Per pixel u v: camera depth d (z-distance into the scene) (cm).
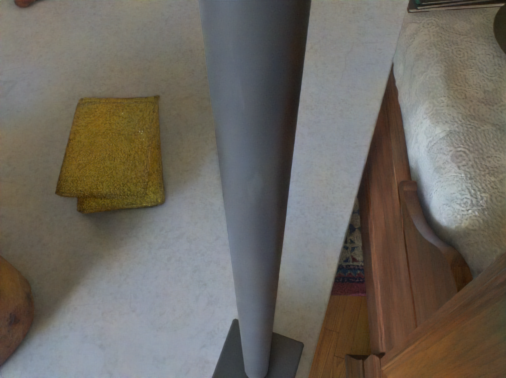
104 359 37.2
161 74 52.6
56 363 37.1
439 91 90.0
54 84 52.0
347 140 47.6
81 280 40.5
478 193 78.3
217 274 40.6
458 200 79.1
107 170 41.4
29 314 37.4
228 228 13.7
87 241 42.4
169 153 47.1
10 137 48.4
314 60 53.3
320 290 39.8
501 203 77.4
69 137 43.7
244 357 29.8
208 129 48.6
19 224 43.3
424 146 90.9
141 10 58.0
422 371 74.5
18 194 45.0
